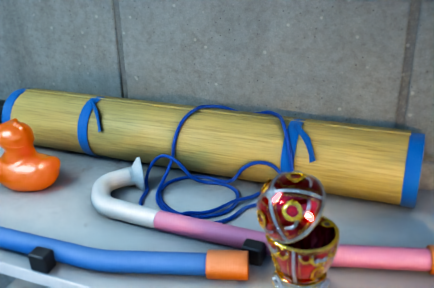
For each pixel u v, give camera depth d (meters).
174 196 0.651
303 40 0.633
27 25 0.792
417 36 0.581
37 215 0.620
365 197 0.604
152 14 0.700
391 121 0.632
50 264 0.516
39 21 0.780
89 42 0.760
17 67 0.836
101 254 0.506
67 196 0.660
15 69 0.839
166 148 0.676
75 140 0.734
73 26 0.760
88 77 0.788
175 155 0.675
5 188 0.685
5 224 0.604
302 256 0.411
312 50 0.634
